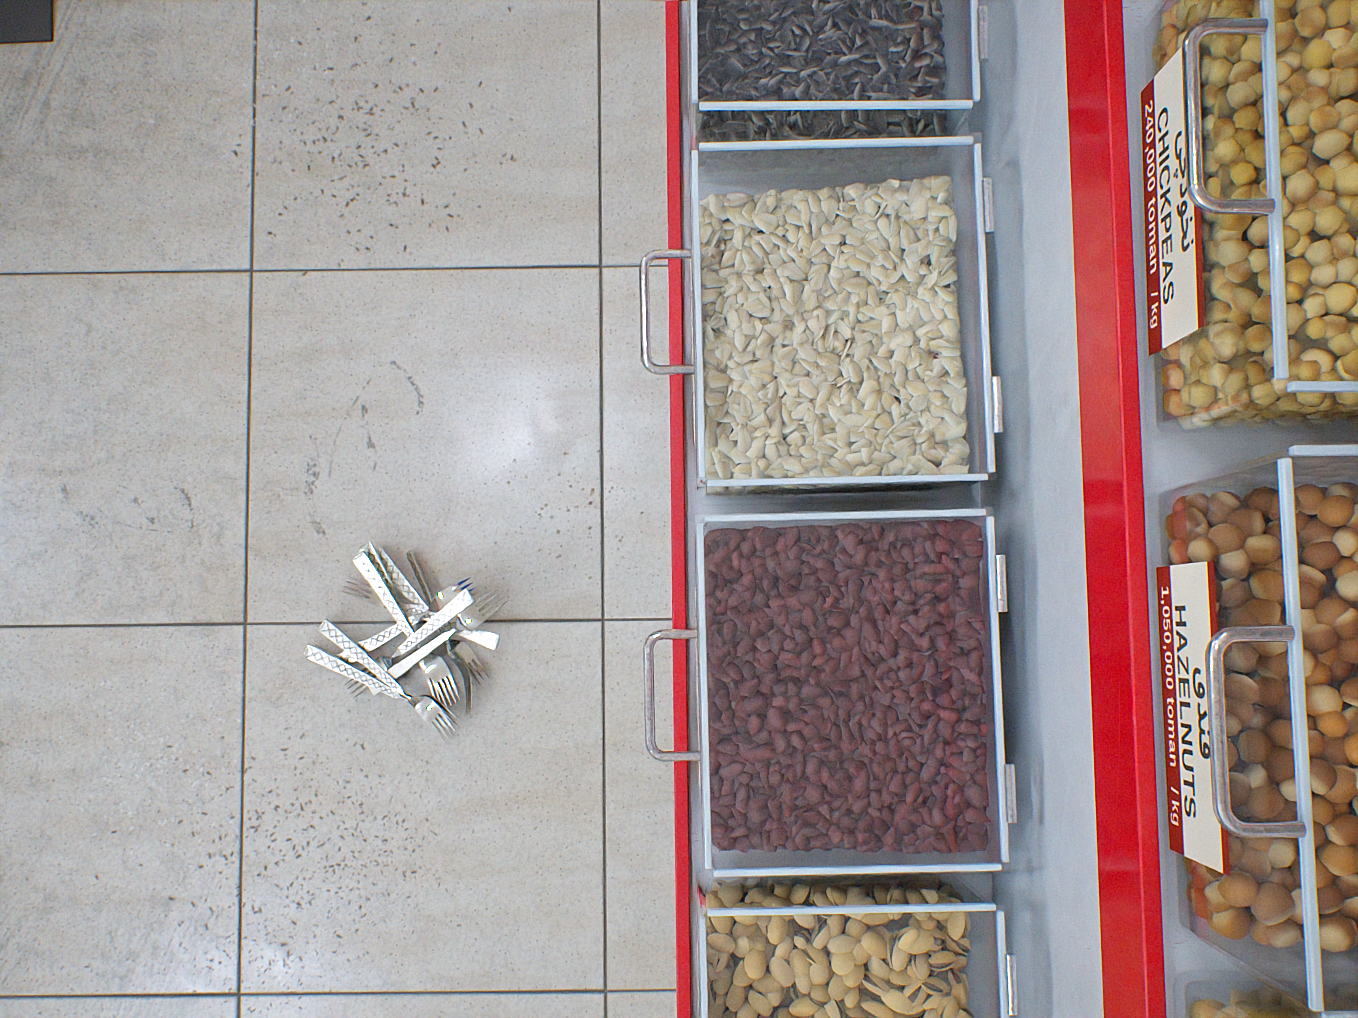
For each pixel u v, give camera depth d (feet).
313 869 4.171
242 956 4.149
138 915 4.162
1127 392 1.638
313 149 4.382
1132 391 1.638
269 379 4.313
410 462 4.286
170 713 4.217
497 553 4.257
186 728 4.213
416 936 4.151
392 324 4.327
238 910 4.163
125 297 4.339
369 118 4.390
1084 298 1.773
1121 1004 1.658
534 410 4.298
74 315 4.335
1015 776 2.188
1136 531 1.623
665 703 4.211
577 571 4.250
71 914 4.164
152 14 4.425
